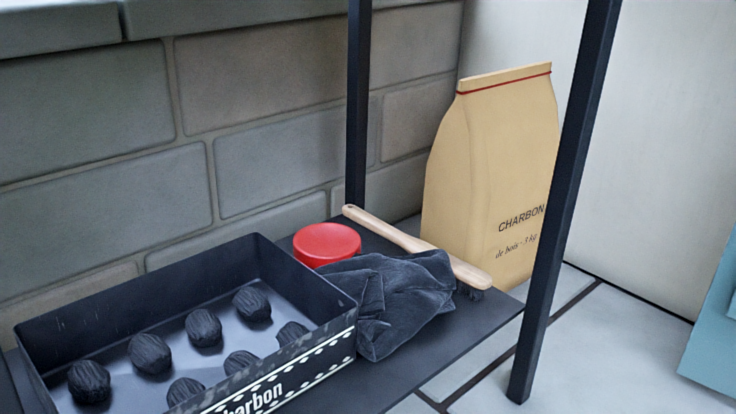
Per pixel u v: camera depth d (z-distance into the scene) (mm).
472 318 723
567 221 678
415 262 753
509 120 885
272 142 934
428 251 777
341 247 765
